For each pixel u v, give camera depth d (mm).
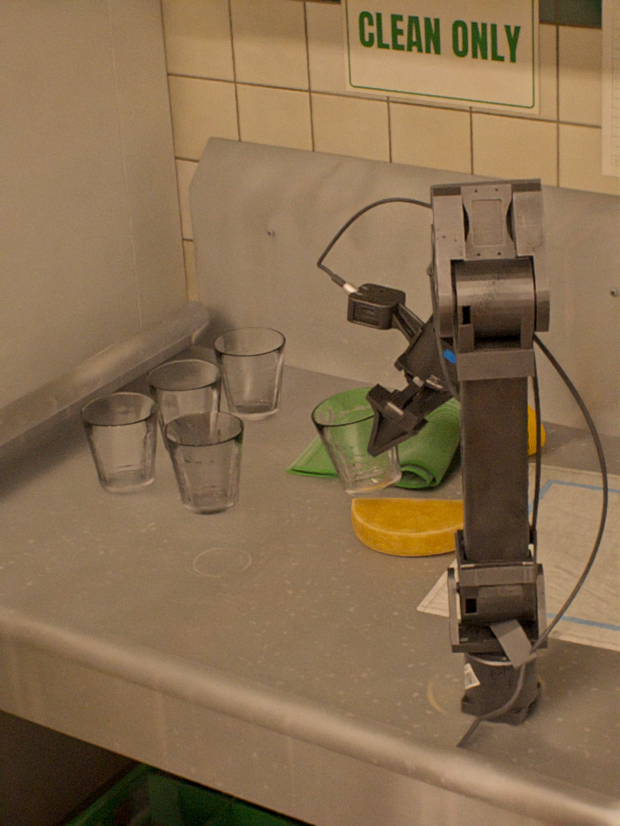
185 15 2267
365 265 2196
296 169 2238
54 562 1880
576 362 2084
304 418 2152
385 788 1482
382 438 1814
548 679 1640
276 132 2259
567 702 1607
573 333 2072
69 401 2140
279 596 1795
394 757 1463
